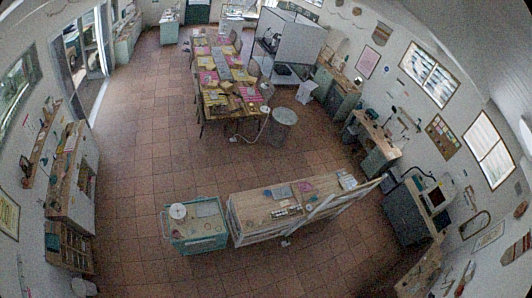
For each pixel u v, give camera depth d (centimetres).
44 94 127.4
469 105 181.6
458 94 198.6
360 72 400.8
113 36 375.0
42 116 127.9
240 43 423.1
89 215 186.3
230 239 251.6
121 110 345.9
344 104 424.0
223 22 578.5
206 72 352.5
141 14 547.5
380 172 364.5
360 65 396.2
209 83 321.1
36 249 74.2
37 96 111.3
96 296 136.6
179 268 208.5
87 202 189.7
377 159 339.8
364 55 377.3
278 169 343.1
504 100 56.9
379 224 311.1
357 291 225.9
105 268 170.2
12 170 64.5
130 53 466.6
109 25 329.3
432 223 229.9
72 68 406.8
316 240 274.5
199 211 182.1
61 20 119.4
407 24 154.5
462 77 182.1
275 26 489.9
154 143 318.0
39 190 112.2
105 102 349.1
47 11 74.8
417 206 253.2
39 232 91.1
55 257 93.3
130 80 412.0
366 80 392.6
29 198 88.7
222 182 304.4
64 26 134.1
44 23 80.7
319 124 446.5
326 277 238.1
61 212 125.4
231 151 345.3
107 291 150.0
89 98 344.9
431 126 264.0
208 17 728.9
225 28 600.2
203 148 336.0
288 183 225.3
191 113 381.7
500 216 117.7
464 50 34.3
